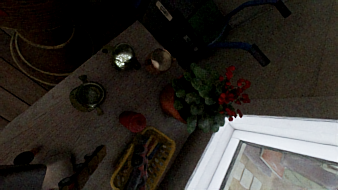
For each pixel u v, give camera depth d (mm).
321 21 596
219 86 366
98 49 1141
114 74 525
